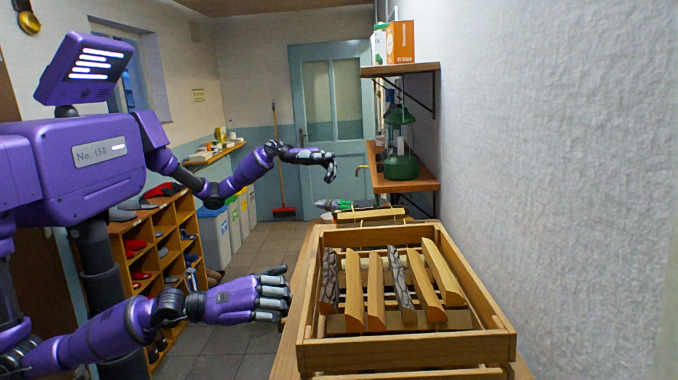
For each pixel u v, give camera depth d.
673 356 0.276
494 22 0.615
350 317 0.474
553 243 0.461
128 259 2.101
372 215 0.936
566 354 0.445
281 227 4.502
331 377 0.436
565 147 0.423
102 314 1.066
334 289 0.554
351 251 0.654
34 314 1.730
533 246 0.515
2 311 1.036
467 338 0.415
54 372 1.055
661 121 0.290
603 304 0.371
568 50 0.408
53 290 1.835
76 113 1.310
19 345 1.074
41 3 1.939
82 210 1.241
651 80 0.298
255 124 4.476
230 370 2.252
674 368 0.276
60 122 1.175
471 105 0.763
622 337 0.347
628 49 0.321
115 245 2.012
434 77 1.097
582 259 0.402
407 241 0.742
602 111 0.357
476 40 0.710
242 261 3.680
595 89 0.365
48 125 1.129
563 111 0.423
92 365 2.154
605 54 0.349
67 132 1.188
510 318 0.612
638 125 0.313
